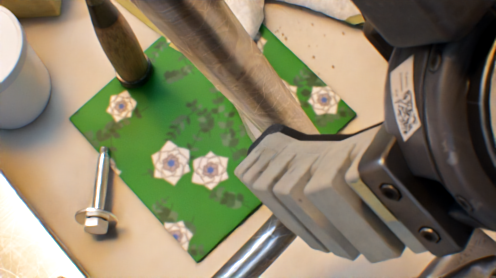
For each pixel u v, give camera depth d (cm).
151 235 66.3
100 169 66.9
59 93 70.9
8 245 63.6
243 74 31.5
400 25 15.3
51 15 73.0
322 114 67.7
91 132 69.2
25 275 62.7
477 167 15.2
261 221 65.8
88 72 71.3
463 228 17.2
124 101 69.7
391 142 16.7
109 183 68.0
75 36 72.5
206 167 67.3
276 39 70.2
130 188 67.3
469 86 15.0
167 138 68.4
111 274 65.6
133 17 72.5
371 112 67.7
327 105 67.9
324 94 68.2
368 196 17.5
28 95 67.2
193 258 65.1
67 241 66.8
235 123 68.2
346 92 68.4
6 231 63.9
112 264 65.8
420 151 16.0
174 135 68.4
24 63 63.9
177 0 24.4
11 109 66.9
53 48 72.3
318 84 68.6
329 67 69.3
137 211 67.0
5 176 65.5
